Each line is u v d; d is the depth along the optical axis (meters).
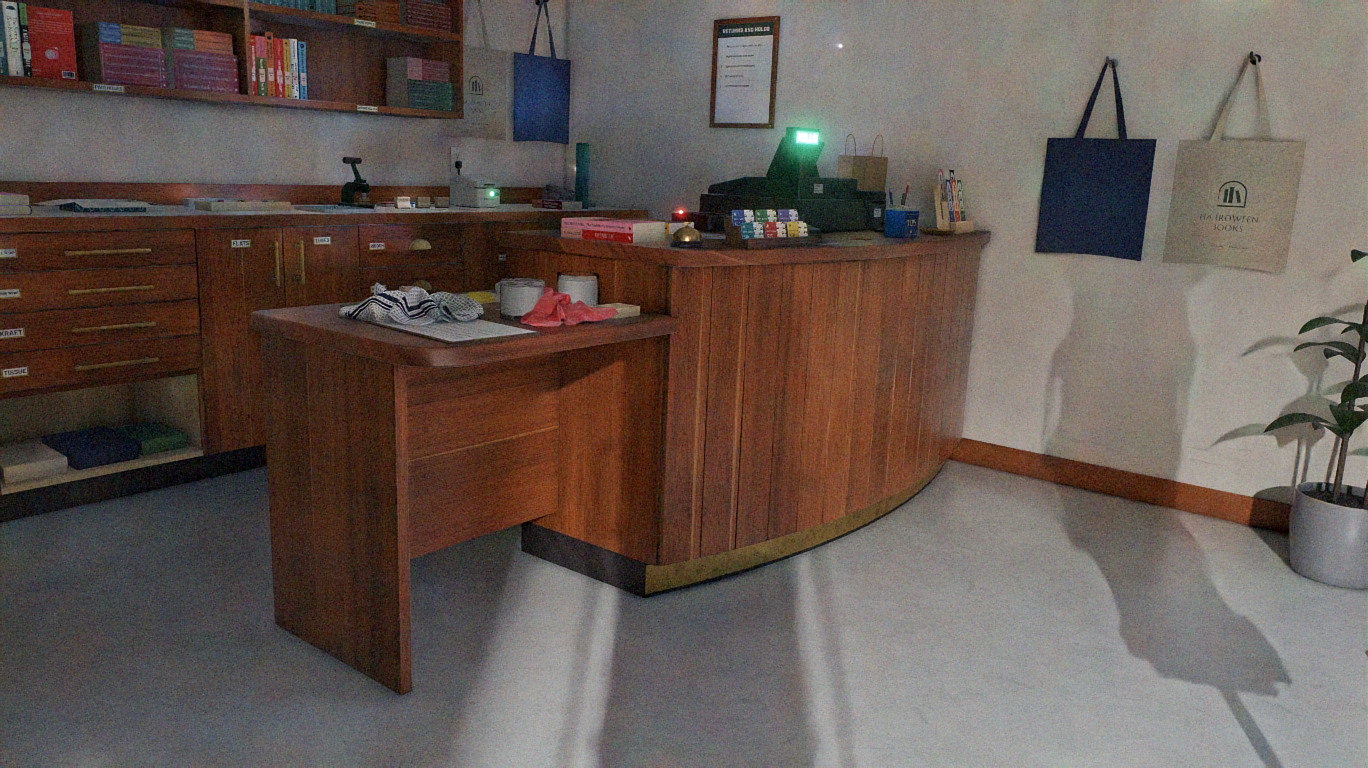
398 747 1.972
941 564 3.010
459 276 4.134
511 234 2.796
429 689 2.190
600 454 2.716
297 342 2.218
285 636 2.402
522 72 4.879
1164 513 3.560
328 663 2.284
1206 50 3.353
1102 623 2.653
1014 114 3.774
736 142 4.563
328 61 4.130
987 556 3.088
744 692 2.231
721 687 2.248
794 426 2.831
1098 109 3.588
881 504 3.370
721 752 1.999
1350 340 3.217
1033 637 2.556
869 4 4.072
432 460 2.479
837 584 2.833
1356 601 2.864
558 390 2.778
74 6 3.394
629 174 4.982
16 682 2.152
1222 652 2.517
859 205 3.474
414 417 2.415
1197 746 2.091
